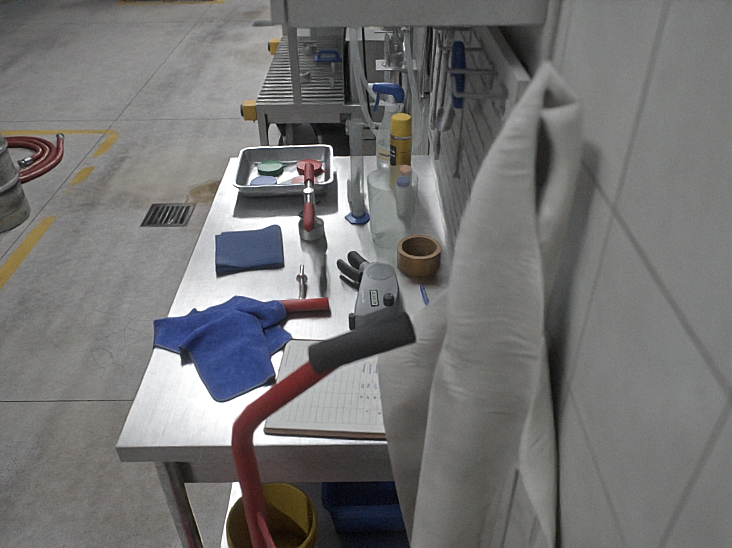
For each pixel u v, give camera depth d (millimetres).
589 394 557
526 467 634
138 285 2773
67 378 2315
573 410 602
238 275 1355
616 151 489
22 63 5375
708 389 359
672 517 405
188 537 1190
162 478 1081
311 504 1426
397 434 911
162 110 4452
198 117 4337
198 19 6483
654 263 426
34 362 2386
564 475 633
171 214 3270
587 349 561
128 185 3539
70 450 2049
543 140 543
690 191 377
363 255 1410
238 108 4461
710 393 357
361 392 1064
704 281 362
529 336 622
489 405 686
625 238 474
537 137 557
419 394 861
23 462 2013
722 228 343
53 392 2259
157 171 3676
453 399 691
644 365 444
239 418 710
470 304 617
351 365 1118
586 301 562
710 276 356
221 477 1145
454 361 664
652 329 430
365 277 1275
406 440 917
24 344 2470
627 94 467
